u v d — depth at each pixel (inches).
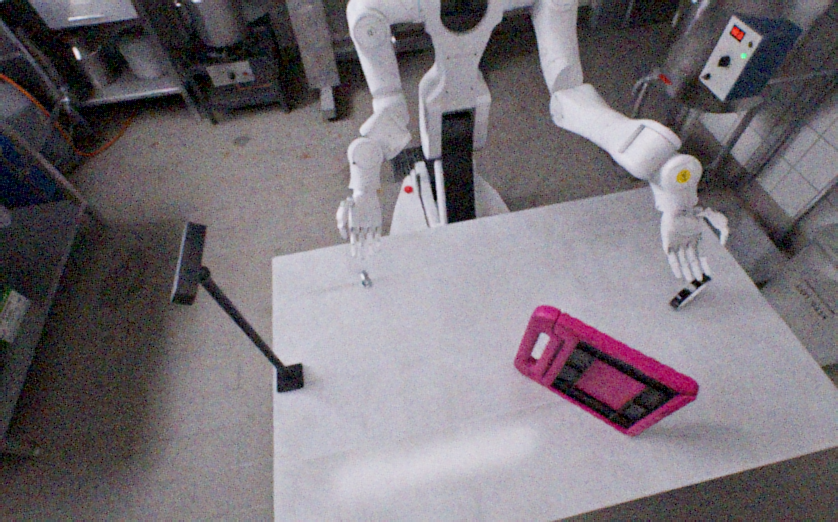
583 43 124.25
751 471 58.58
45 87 93.20
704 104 68.87
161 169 98.75
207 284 24.32
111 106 114.07
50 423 65.69
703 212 35.22
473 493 32.43
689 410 35.40
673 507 56.49
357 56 119.59
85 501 59.29
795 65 72.38
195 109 106.23
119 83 103.19
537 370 35.10
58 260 74.16
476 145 54.36
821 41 67.74
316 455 34.38
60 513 58.52
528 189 91.09
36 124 89.40
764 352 38.07
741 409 35.31
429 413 35.99
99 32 107.69
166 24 109.31
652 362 26.35
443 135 52.60
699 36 63.54
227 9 92.06
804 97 71.92
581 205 48.95
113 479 60.78
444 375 37.86
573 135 100.70
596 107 38.39
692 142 97.80
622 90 110.33
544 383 36.12
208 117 109.74
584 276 43.36
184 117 110.10
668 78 70.86
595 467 33.17
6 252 75.62
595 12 125.77
